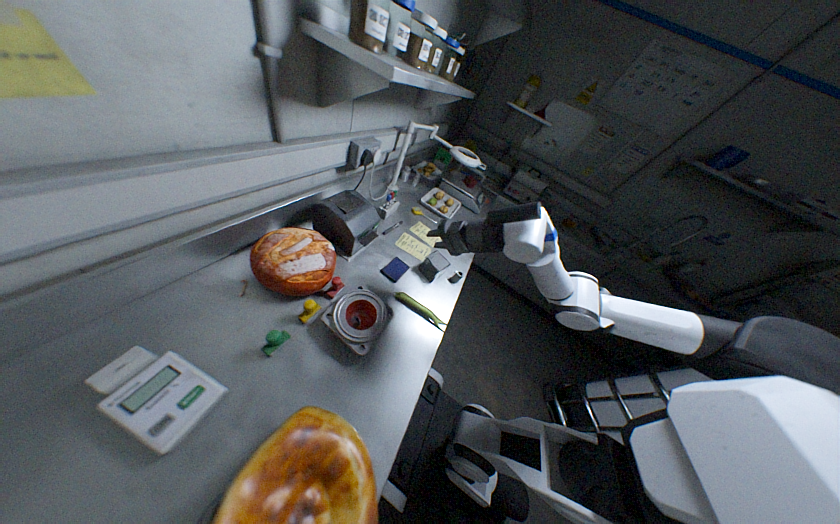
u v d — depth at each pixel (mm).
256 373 403
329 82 494
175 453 310
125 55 265
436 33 593
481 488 840
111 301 381
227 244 519
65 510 254
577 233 1678
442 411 1096
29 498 252
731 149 1285
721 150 1332
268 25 351
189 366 356
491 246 429
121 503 269
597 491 427
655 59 1321
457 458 653
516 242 364
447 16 794
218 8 307
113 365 317
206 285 477
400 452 896
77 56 239
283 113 478
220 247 507
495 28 1071
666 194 1627
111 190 299
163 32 279
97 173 280
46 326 326
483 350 1632
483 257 2068
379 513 893
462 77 1289
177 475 298
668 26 1240
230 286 493
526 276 1943
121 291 385
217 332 425
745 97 1244
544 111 1622
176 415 314
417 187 1217
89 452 286
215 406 355
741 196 1451
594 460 442
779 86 1175
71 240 295
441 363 1441
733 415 286
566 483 470
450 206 1172
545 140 1816
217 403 352
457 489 910
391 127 918
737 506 249
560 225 1664
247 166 444
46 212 263
